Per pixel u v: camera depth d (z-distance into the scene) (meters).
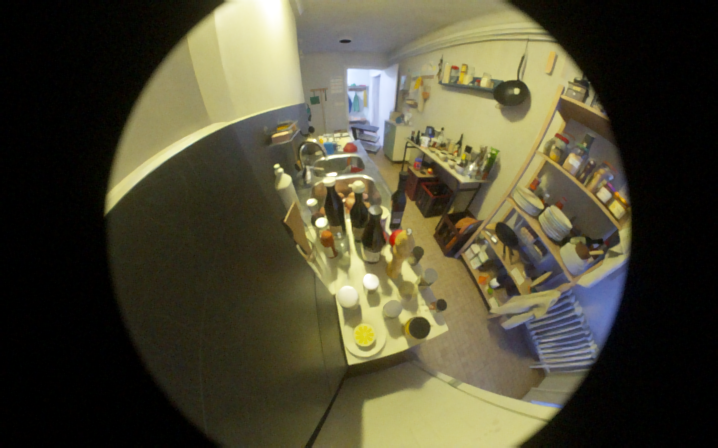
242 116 0.285
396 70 1.855
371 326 0.350
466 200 1.593
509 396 0.423
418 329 0.283
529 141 0.648
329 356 0.185
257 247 0.093
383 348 0.313
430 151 1.534
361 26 0.930
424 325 0.288
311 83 2.285
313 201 0.448
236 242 0.069
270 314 0.086
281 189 0.460
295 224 0.240
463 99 1.121
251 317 0.064
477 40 0.519
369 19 0.763
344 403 0.374
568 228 0.367
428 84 1.519
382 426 0.200
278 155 0.588
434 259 1.435
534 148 0.453
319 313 0.215
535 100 0.441
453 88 1.169
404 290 0.412
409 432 0.154
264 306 0.082
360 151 1.172
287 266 0.143
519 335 0.779
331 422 0.237
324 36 1.131
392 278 0.453
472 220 1.178
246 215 0.084
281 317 0.100
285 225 0.199
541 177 0.640
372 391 0.463
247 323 0.059
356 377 0.714
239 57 0.175
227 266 0.057
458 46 0.755
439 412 0.197
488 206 1.275
